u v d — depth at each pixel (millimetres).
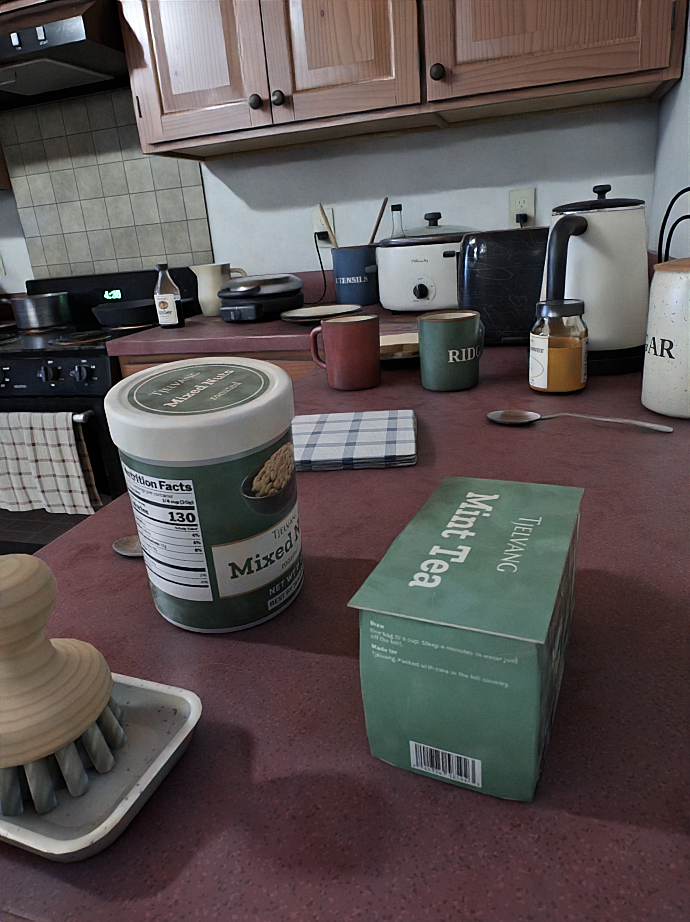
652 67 1288
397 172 1824
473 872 214
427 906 204
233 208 2007
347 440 625
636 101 1587
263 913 206
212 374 352
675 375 628
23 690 243
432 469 569
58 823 239
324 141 1846
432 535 284
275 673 321
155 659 340
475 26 1355
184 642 353
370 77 1458
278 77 1510
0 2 1654
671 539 414
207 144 1640
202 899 213
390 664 239
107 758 261
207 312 1890
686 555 394
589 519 451
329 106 1500
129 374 1613
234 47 1520
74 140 2074
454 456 596
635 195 1668
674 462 536
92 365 1622
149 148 1688
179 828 240
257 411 305
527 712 220
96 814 242
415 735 246
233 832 236
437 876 213
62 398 1662
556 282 775
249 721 290
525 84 1365
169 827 240
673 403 637
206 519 319
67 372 1650
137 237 2134
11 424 1662
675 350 621
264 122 1557
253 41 1497
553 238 763
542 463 560
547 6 1304
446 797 243
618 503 471
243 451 310
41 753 236
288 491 347
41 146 2117
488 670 220
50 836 229
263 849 228
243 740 280
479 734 232
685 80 1274
